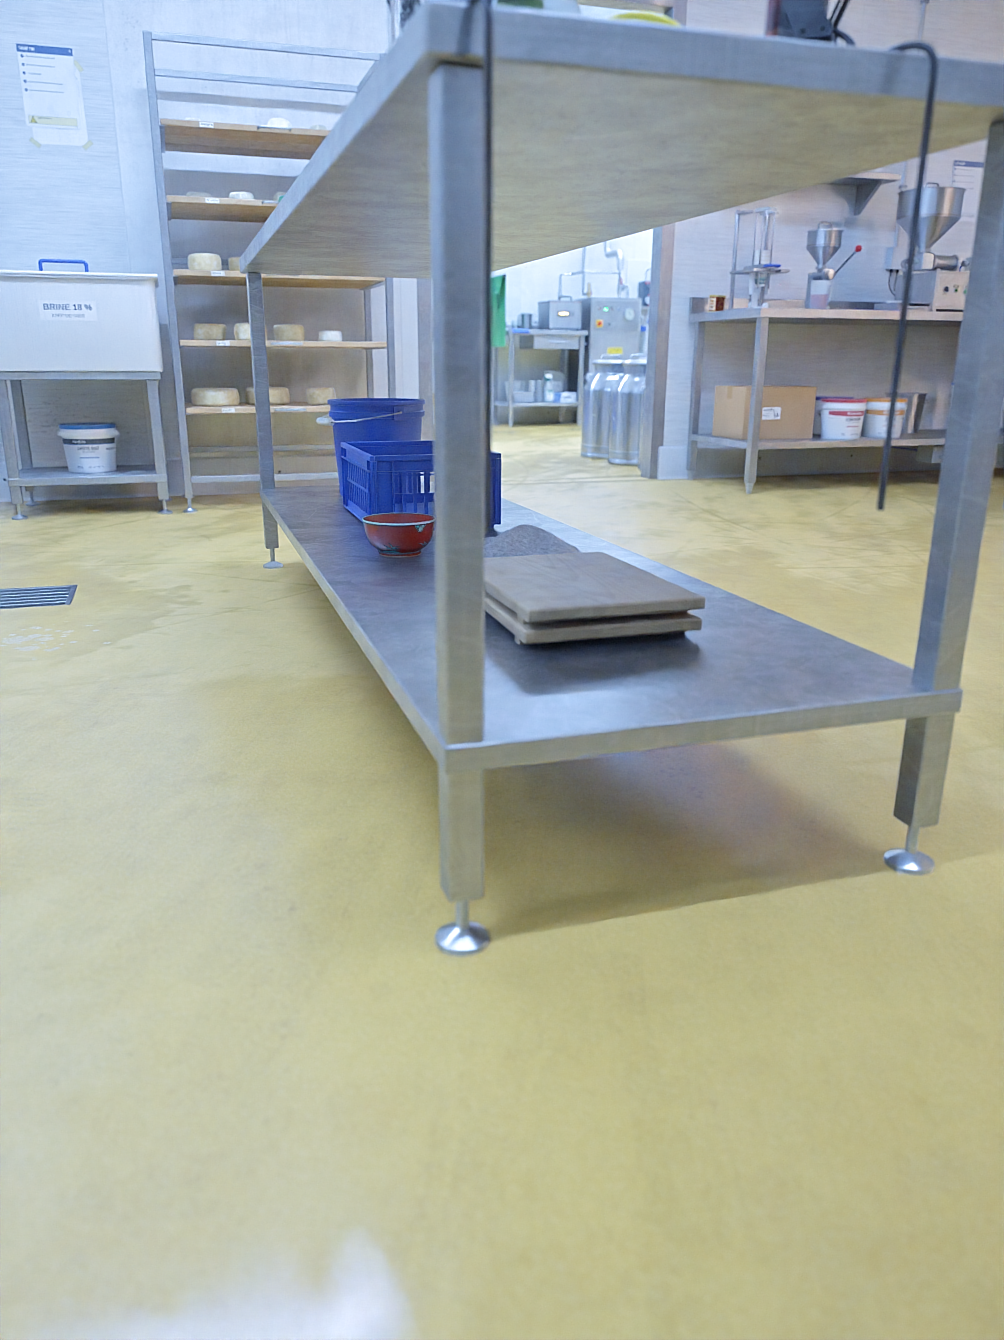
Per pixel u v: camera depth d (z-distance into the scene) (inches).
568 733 40.30
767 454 216.08
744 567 120.29
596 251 386.72
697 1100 33.54
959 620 44.80
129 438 177.06
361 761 61.72
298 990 39.30
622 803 56.02
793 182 52.76
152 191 166.88
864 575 116.07
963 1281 26.98
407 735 66.03
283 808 55.22
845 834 52.46
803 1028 37.18
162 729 66.91
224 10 162.40
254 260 95.63
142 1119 32.60
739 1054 35.78
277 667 80.48
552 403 374.46
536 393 385.90
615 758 62.35
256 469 184.55
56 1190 29.80
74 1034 36.69
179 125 145.18
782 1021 37.57
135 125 163.36
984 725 68.29
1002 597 105.49
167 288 150.83
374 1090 33.94
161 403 176.96
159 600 102.63
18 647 85.74
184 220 169.58
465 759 39.14
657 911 45.05
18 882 47.31
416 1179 30.26
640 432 222.48
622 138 42.49
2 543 133.84
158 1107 33.13
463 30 31.04
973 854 50.38
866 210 207.02
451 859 40.44
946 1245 28.07
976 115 38.27
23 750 63.23
